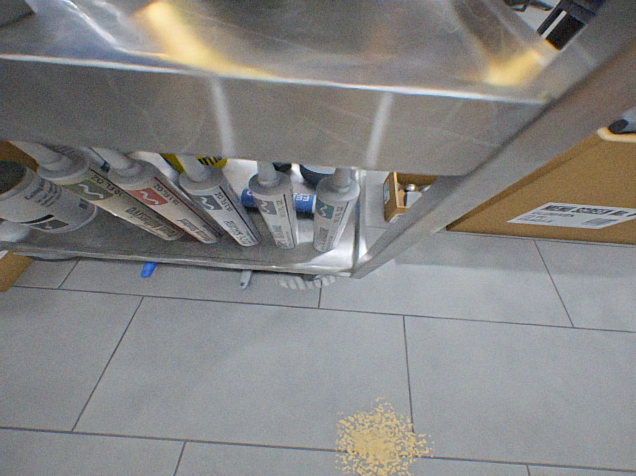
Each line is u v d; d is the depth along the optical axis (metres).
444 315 0.520
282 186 0.234
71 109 0.088
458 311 0.526
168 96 0.079
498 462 0.391
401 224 0.188
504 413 0.428
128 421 0.395
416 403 0.429
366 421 0.411
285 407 0.416
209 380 0.433
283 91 0.074
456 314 0.522
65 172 0.230
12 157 0.481
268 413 0.411
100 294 0.507
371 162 0.105
